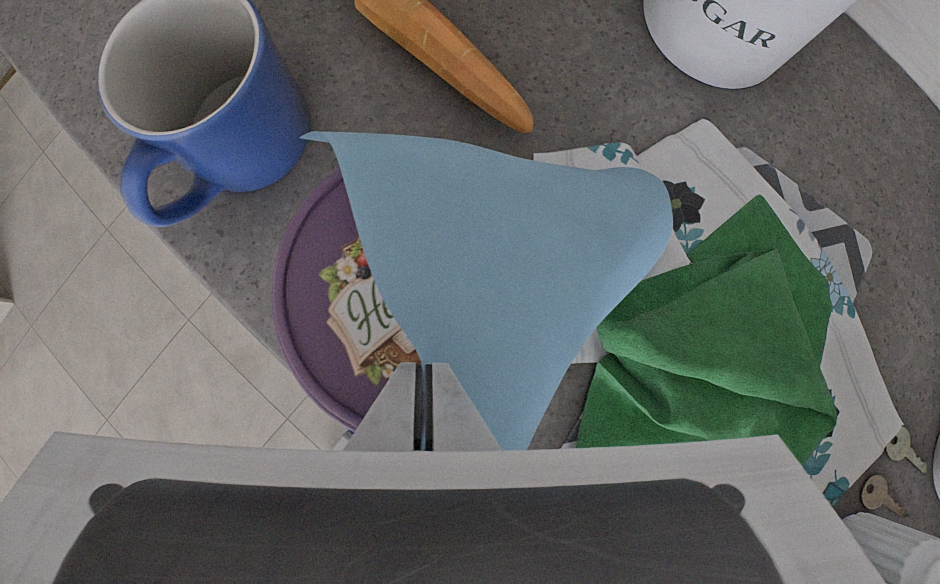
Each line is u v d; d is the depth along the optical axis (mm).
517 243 181
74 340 1144
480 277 177
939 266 319
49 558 59
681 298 284
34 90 302
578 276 189
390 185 173
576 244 191
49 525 64
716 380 264
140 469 77
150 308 1166
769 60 285
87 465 76
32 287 1153
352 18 318
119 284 1169
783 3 231
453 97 314
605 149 298
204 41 259
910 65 333
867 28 340
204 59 273
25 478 70
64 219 1180
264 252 296
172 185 298
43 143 1202
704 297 284
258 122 235
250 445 1139
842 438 295
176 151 220
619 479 85
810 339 290
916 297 314
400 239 166
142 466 78
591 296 194
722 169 312
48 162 1197
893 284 314
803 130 325
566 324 184
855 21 343
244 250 295
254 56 211
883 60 338
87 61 306
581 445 279
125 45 219
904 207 323
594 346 296
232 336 1169
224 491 55
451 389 143
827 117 327
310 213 187
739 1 245
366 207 166
